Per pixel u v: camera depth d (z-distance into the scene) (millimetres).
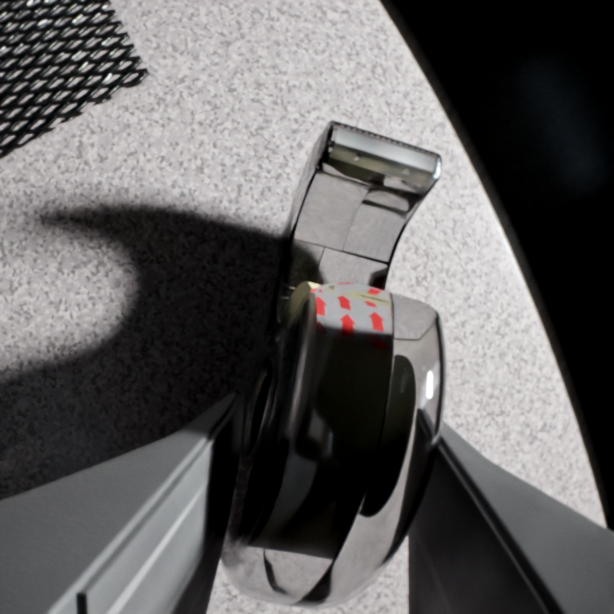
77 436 151
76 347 152
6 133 154
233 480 104
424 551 81
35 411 151
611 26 1133
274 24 158
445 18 1119
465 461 74
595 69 1123
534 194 1101
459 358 154
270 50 158
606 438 1075
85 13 156
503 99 1111
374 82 158
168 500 65
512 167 1103
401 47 159
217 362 153
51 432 151
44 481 150
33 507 58
